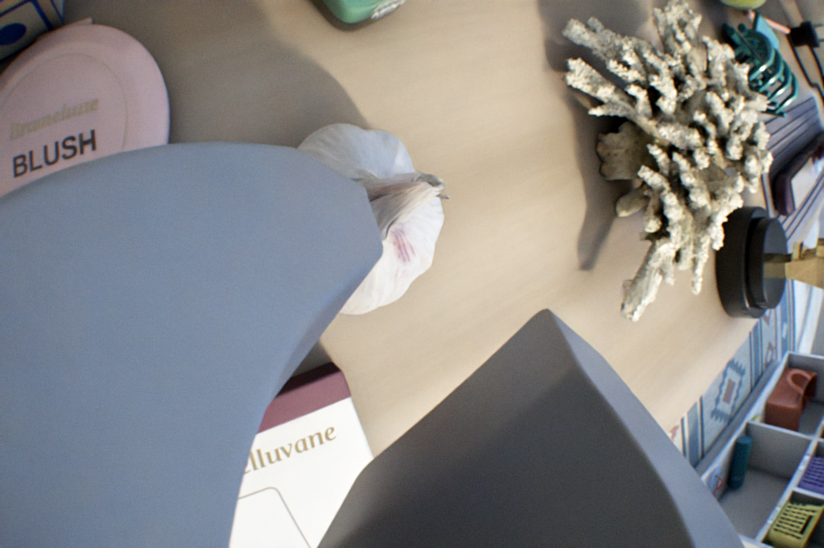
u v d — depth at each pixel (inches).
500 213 6.76
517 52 6.79
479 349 6.74
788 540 35.31
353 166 4.20
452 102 6.36
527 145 6.92
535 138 6.98
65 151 3.78
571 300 7.42
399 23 5.97
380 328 6.11
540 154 7.03
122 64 3.97
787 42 13.40
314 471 5.37
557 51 7.14
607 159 7.49
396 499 2.79
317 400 5.32
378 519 2.80
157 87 4.26
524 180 6.92
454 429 2.88
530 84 6.91
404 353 6.26
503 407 2.49
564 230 7.29
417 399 6.38
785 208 10.57
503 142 6.74
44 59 3.49
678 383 9.04
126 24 4.43
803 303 83.11
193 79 4.92
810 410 63.18
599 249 7.65
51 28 3.69
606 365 2.70
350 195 2.13
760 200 10.74
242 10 5.07
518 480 2.03
